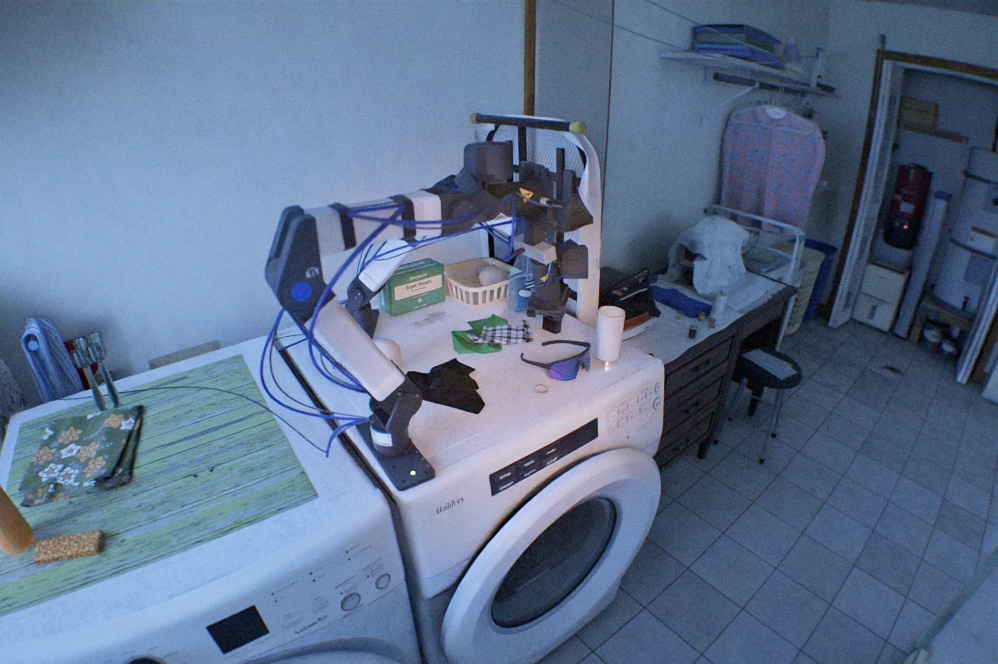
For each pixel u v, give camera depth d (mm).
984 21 1960
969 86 2655
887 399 2522
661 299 1942
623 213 2121
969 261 2674
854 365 2885
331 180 1314
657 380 1097
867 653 1225
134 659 491
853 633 1304
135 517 663
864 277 3318
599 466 939
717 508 1906
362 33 1195
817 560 1608
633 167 2050
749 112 2257
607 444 1025
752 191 2407
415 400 783
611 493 1074
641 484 1091
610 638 1424
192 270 1170
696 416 1898
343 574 687
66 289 982
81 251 978
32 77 768
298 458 817
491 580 851
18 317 922
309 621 660
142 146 985
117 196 990
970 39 2082
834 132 3100
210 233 1166
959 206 2756
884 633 1274
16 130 788
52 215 906
